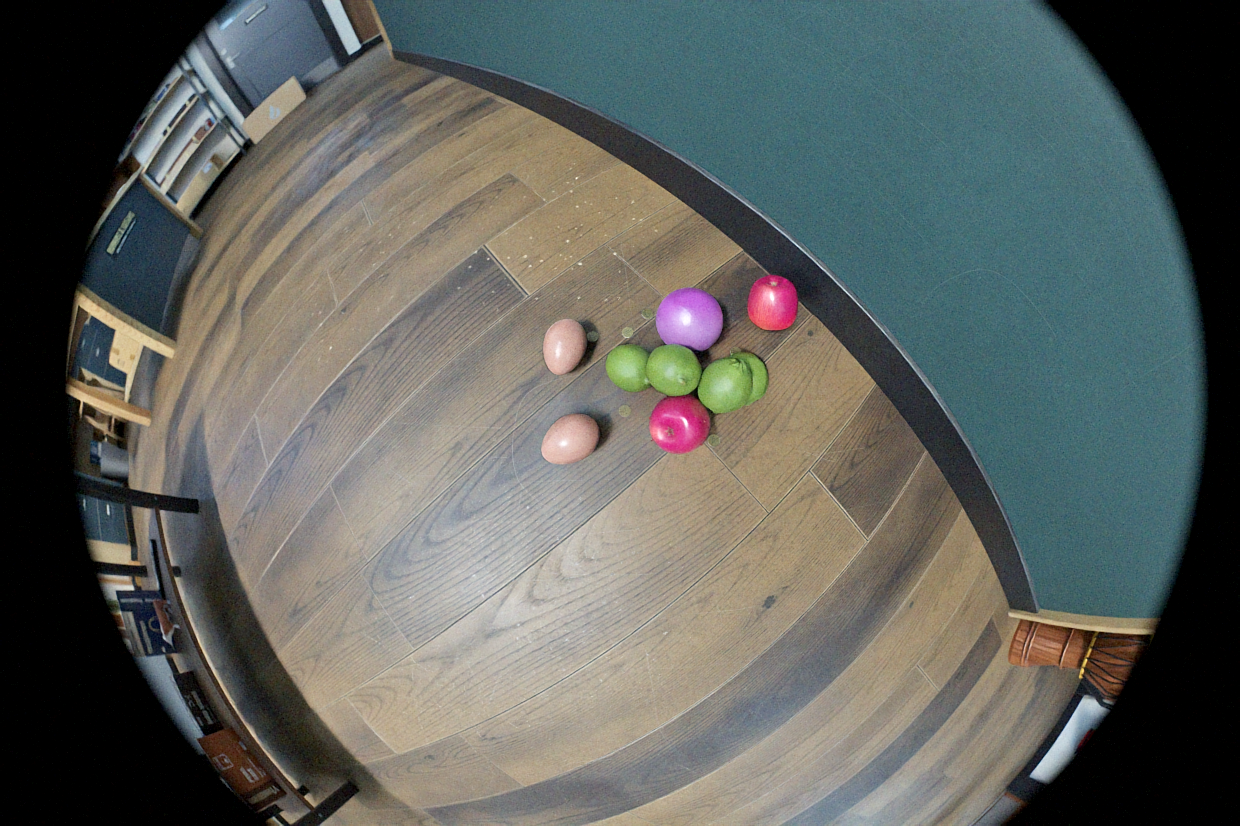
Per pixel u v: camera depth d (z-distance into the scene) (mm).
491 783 278
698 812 266
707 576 400
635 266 517
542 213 549
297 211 612
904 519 412
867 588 386
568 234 535
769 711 336
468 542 407
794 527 416
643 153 523
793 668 357
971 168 161
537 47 447
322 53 975
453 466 434
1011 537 309
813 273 438
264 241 592
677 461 440
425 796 237
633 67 374
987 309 237
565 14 330
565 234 535
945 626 352
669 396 404
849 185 299
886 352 411
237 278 560
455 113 680
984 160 143
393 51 909
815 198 354
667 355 370
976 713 256
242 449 422
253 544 368
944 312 296
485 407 456
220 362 480
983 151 137
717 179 458
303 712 257
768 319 438
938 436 399
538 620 381
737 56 258
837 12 133
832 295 435
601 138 571
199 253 665
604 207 551
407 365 473
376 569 387
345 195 605
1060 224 104
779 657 364
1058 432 193
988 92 89
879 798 217
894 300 357
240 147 890
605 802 278
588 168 582
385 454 435
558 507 423
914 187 232
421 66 860
